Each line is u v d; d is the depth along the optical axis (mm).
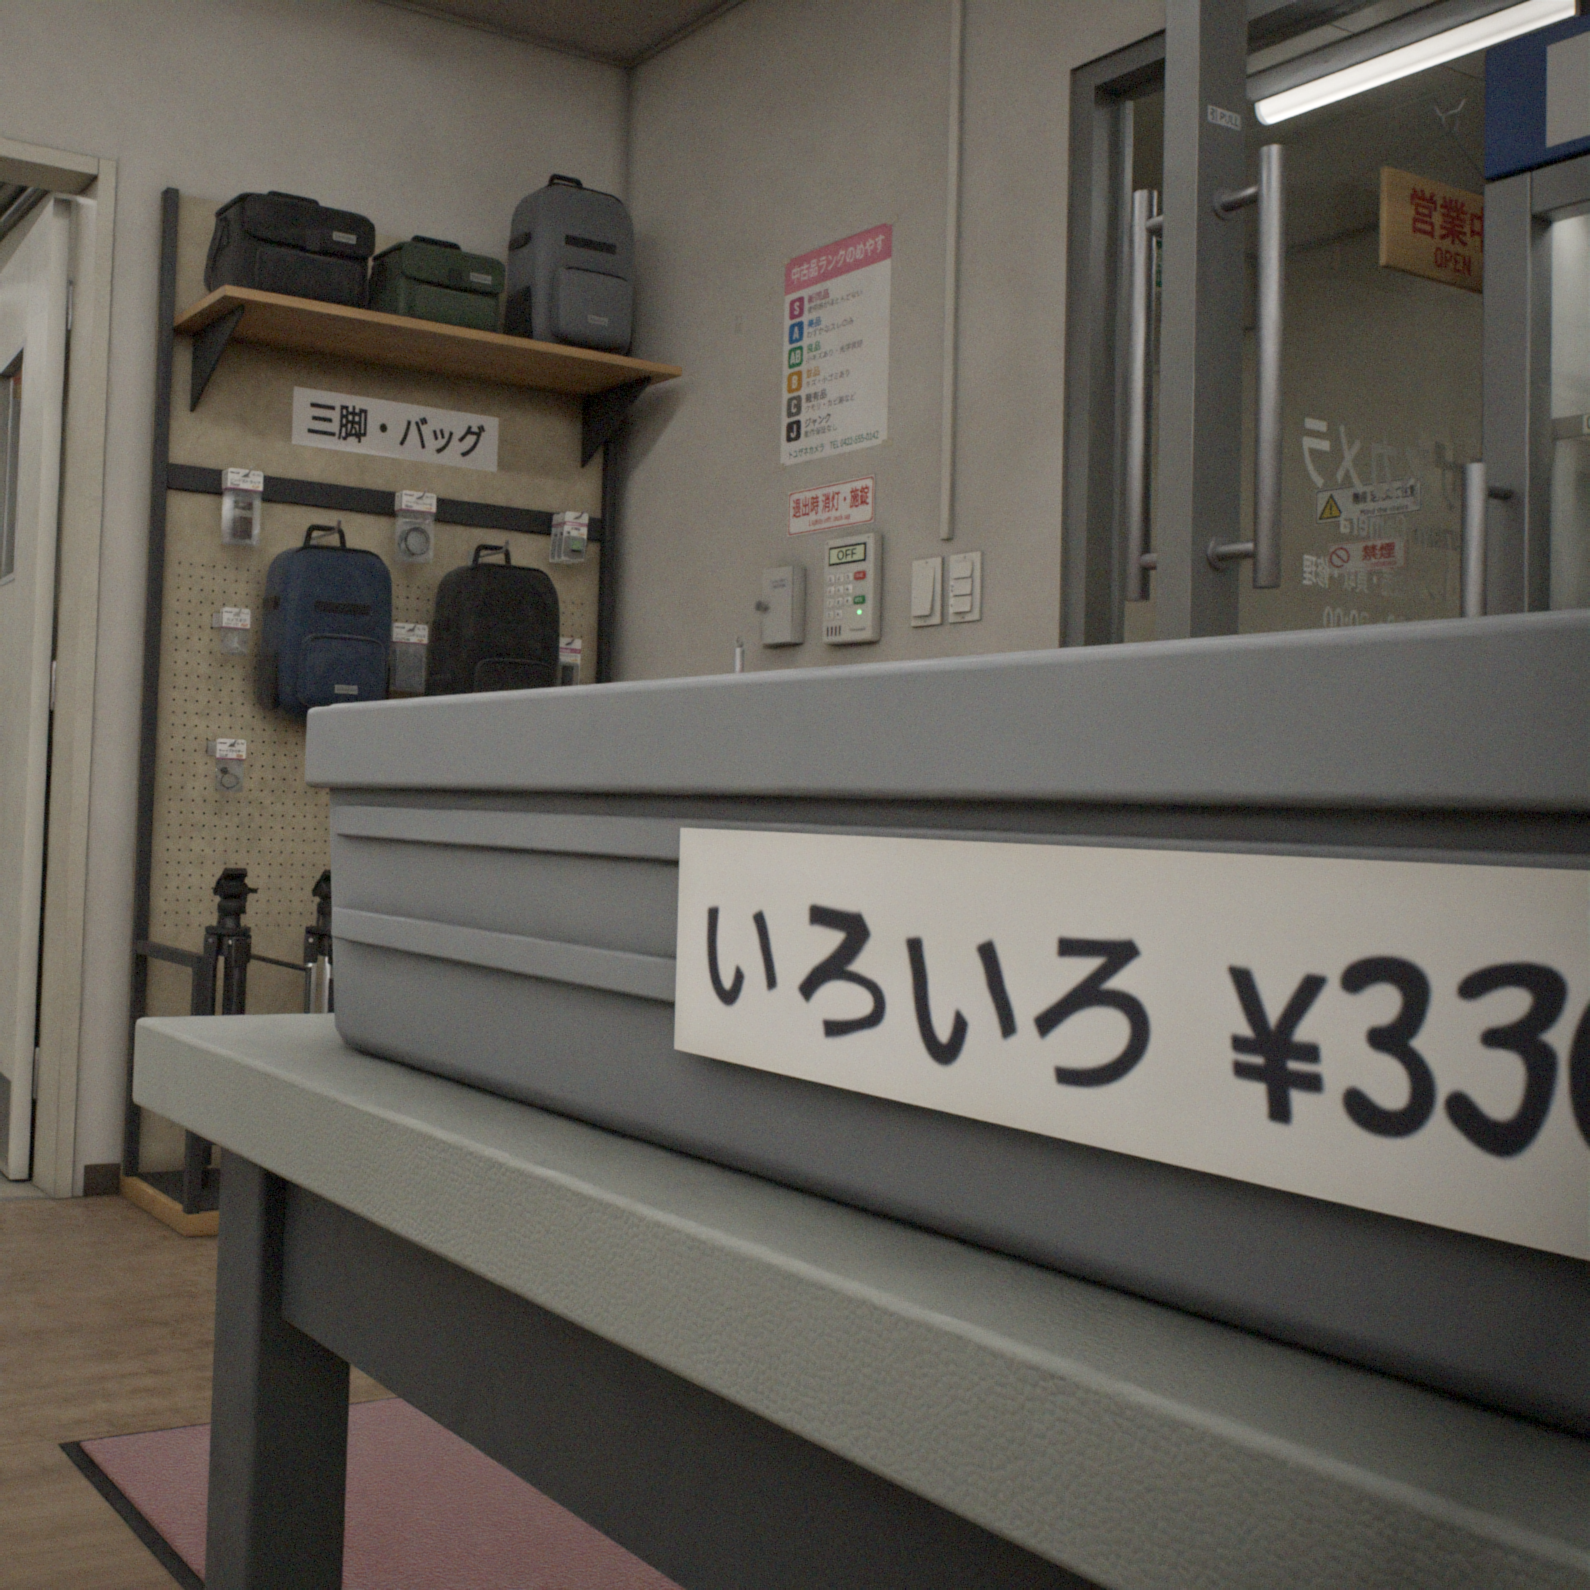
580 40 3937
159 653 3457
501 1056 381
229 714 3549
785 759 291
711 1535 308
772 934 294
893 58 3286
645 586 3897
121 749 3460
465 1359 385
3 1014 3626
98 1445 2080
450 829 395
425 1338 401
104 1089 3428
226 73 3595
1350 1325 209
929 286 3172
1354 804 204
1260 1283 219
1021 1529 215
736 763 302
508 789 370
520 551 3873
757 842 299
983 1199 259
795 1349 253
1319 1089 207
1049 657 244
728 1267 267
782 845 293
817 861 285
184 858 3498
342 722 440
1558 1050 183
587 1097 351
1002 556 2987
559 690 355
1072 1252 246
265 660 3487
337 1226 443
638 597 3919
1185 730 223
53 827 3493
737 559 3617
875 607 3229
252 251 3353
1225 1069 218
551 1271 309
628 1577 1774
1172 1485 197
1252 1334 226
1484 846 195
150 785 3442
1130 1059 230
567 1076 358
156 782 3474
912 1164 272
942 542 3111
